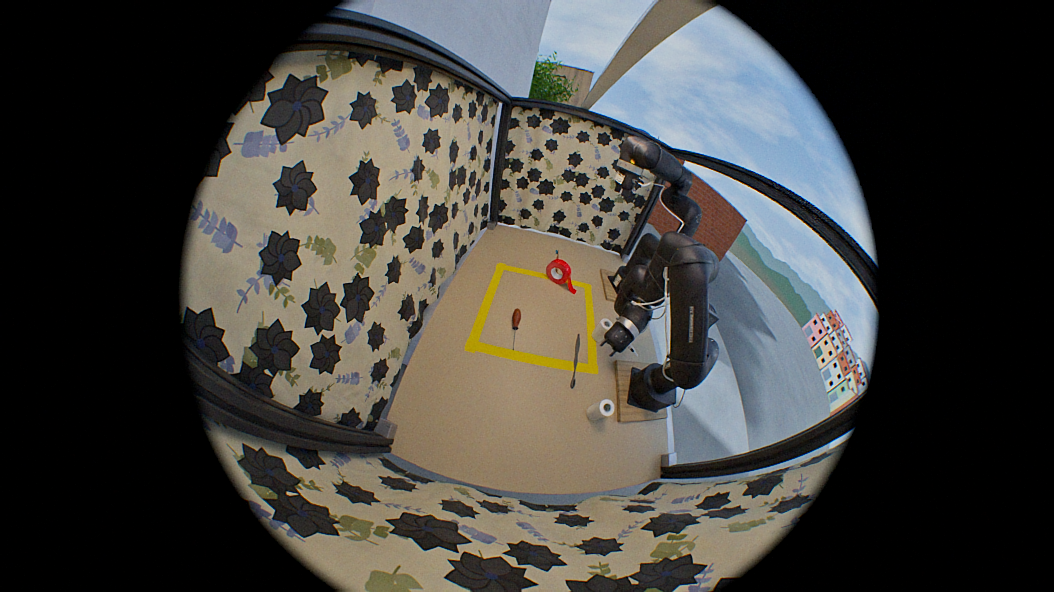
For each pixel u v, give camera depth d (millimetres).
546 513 205
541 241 950
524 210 934
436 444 316
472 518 132
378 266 289
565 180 798
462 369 461
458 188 537
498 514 166
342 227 179
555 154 708
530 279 739
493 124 559
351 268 223
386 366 347
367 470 152
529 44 467
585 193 827
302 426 73
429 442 314
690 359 231
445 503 151
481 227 927
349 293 227
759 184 154
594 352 564
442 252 572
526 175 807
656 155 294
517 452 342
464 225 684
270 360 66
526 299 666
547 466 325
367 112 111
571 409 434
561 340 577
